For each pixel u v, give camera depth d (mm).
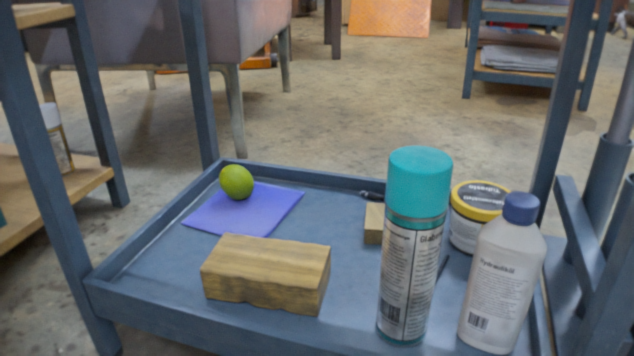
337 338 527
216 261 578
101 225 1011
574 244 535
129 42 1170
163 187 1169
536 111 1633
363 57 2422
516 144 1368
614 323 345
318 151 1348
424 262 449
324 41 2734
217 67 1184
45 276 850
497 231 433
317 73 2141
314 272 556
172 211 756
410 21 2938
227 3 1077
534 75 1665
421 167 407
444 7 3512
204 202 814
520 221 415
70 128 1578
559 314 583
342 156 1313
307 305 548
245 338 515
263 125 1548
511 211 416
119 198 1061
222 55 1149
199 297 593
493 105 1696
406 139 1415
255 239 620
